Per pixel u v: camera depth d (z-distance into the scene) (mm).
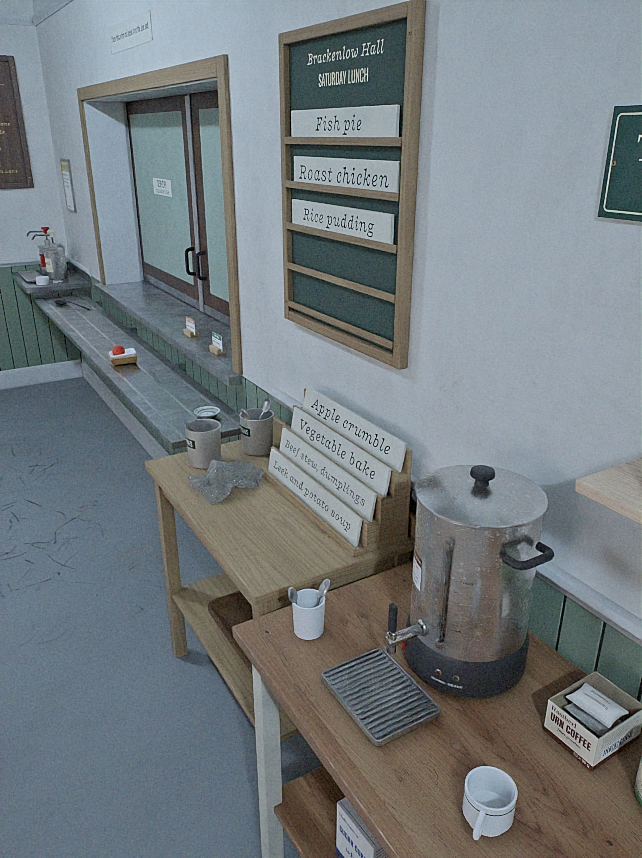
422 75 1481
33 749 2151
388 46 1543
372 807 1118
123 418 4539
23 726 2234
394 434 1857
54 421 4613
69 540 3260
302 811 1688
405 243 1607
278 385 2426
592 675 1292
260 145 2183
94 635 2641
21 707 2309
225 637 2213
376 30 1567
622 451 1236
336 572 1703
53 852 1842
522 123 1281
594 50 1126
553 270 1287
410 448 1805
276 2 1932
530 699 1332
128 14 2981
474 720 1284
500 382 1468
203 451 2178
